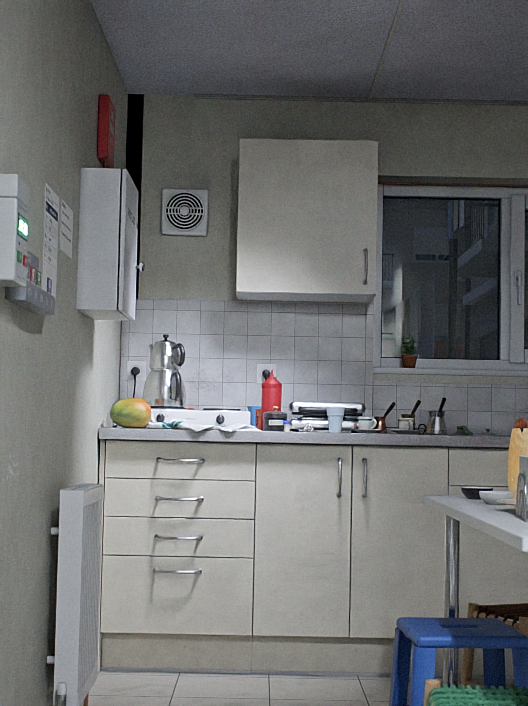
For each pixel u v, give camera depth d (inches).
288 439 165.70
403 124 193.23
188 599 165.76
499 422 189.71
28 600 118.44
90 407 158.70
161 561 166.10
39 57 118.19
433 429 182.80
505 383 190.48
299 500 166.71
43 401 124.32
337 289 178.98
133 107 193.30
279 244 179.41
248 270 179.14
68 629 124.94
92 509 132.02
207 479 166.88
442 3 149.47
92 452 161.50
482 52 168.48
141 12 155.04
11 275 96.59
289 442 165.67
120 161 185.73
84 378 152.77
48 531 128.91
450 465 167.08
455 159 192.87
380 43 165.49
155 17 156.84
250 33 162.43
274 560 166.14
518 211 198.42
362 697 154.26
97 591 137.61
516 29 158.55
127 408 167.66
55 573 133.95
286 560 166.15
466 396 189.98
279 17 155.84
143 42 167.22
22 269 99.73
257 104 193.39
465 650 134.78
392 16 154.56
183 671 167.54
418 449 167.22
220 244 191.85
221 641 167.91
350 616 165.66
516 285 197.23
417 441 165.72
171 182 192.50
